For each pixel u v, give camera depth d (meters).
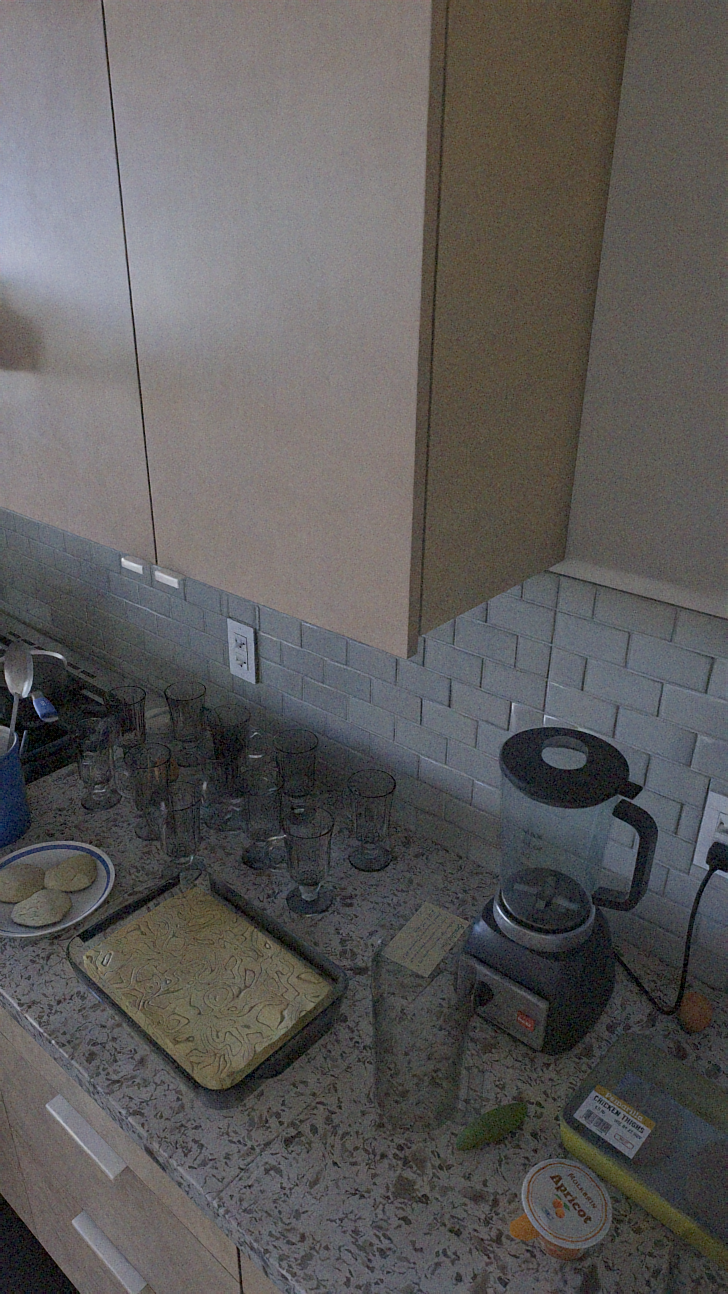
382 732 1.434
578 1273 0.850
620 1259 0.862
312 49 0.731
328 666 1.468
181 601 1.688
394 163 0.716
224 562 1.039
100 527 1.192
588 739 1.034
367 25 0.692
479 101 0.724
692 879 1.137
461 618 1.245
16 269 1.120
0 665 1.778
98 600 1.892
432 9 0.654
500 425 0.898
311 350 0.841
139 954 1.157
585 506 1.070
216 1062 1.010
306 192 0.784
